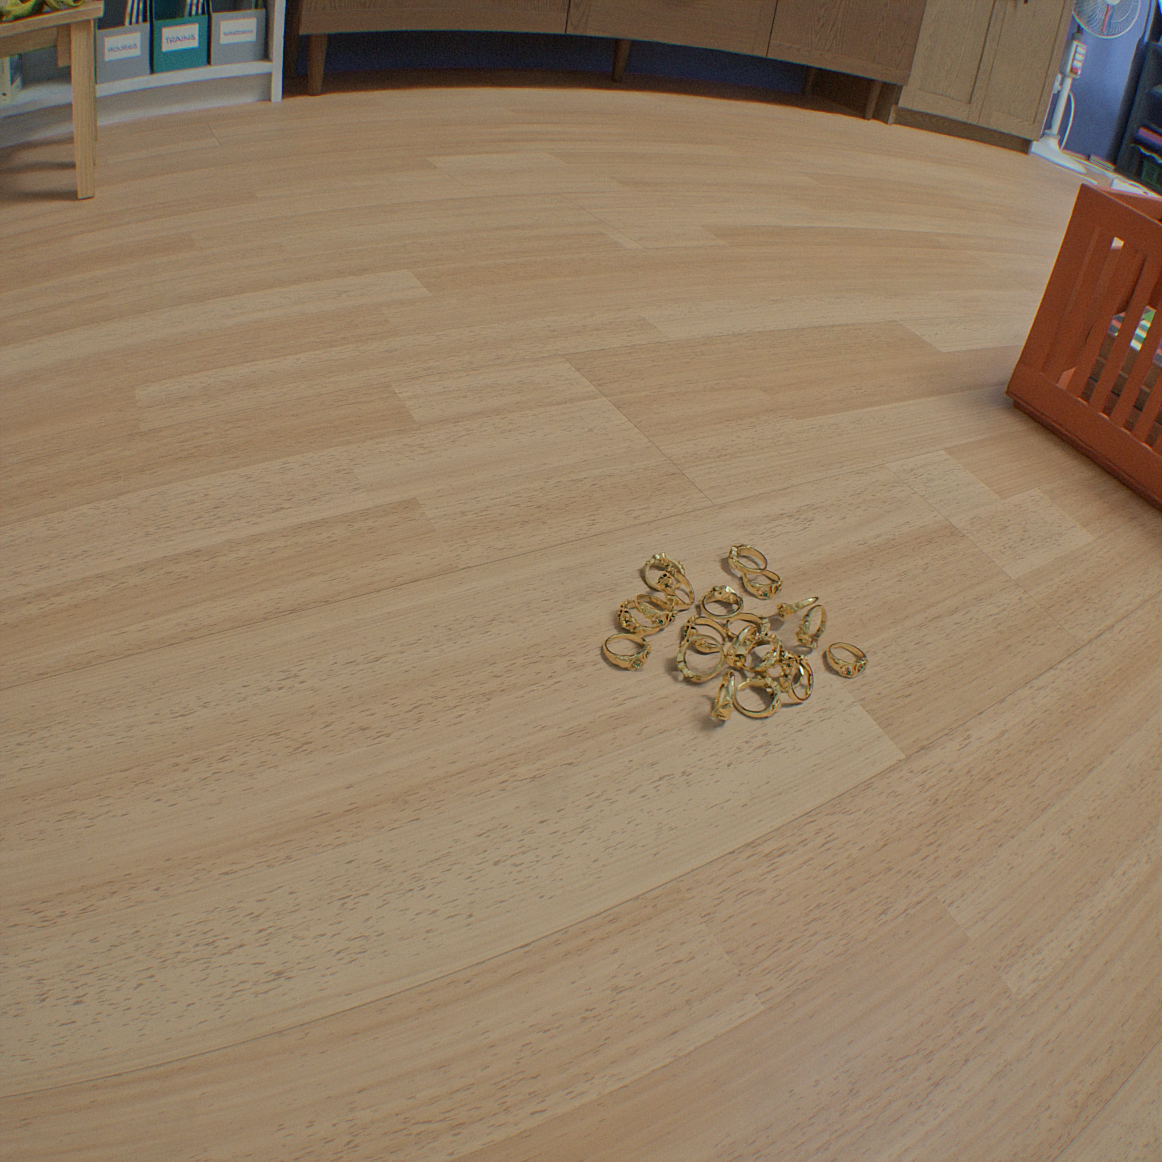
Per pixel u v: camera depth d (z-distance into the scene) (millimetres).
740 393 613
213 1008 245
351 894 290
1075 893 316
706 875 316
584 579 438
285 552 424
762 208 1023
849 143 1589
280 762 330
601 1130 233
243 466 475
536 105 1391
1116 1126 226
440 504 469
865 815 344
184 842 293
